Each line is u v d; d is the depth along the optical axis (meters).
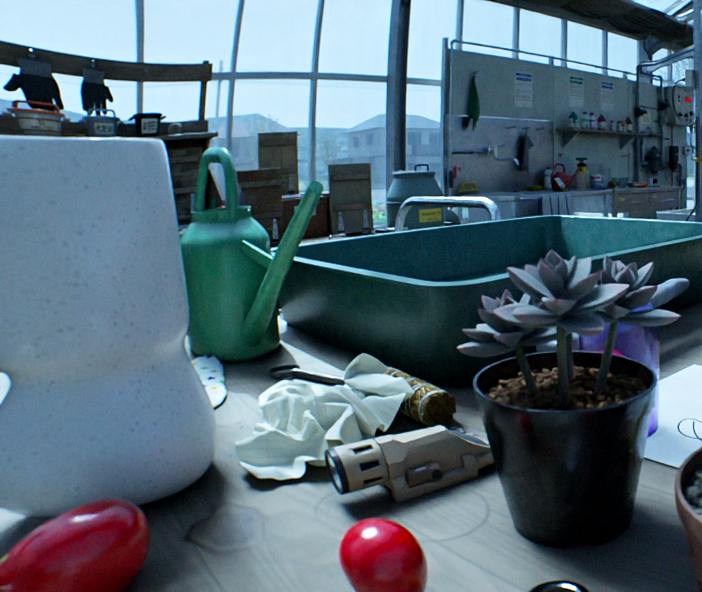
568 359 0.367
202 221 0.598
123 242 0.263
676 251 0.880
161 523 0.273
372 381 0.488
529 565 0.303
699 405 0.542
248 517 0.301
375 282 0.608
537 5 4.668
